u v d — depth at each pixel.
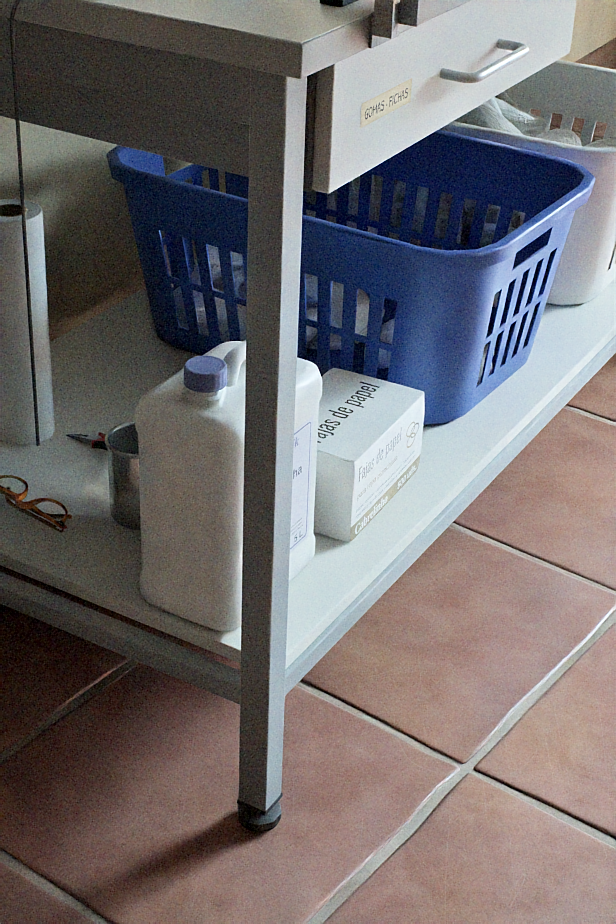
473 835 1.630
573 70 2.510
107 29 1.228
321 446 1.718
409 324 1.891
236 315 2.052
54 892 1.543
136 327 2.213
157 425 1.499
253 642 1.500
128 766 1.704
